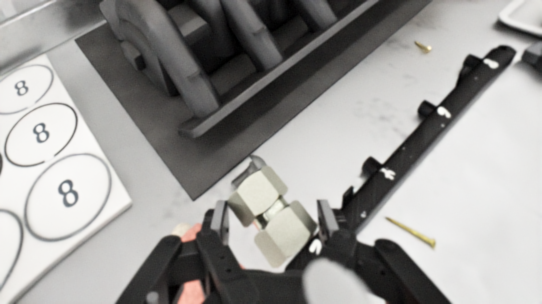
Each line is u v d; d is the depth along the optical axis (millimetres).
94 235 419
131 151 500
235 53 586
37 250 406
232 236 395
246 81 519
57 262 401
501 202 386
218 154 470
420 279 162
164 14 480
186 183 447
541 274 353
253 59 520
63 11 693
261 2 571
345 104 502
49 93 597
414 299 155
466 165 414
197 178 450
